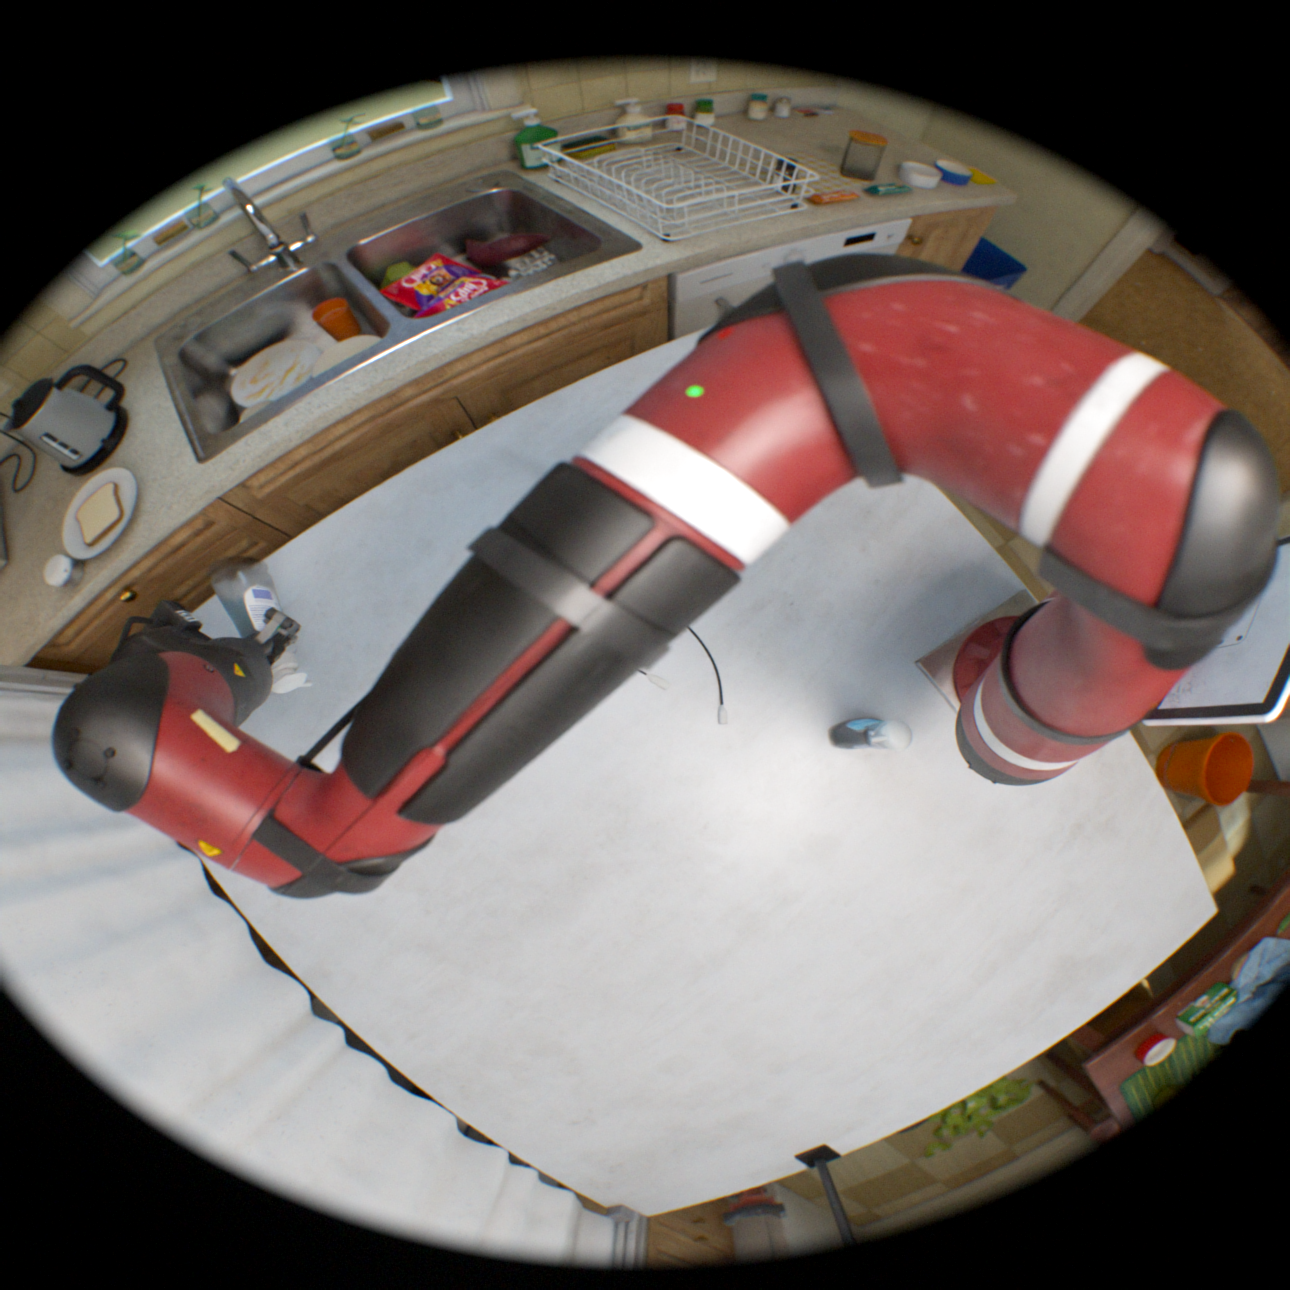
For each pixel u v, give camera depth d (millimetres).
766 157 903
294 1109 564
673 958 818
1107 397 145
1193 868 802
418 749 257
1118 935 794
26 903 455
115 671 270
